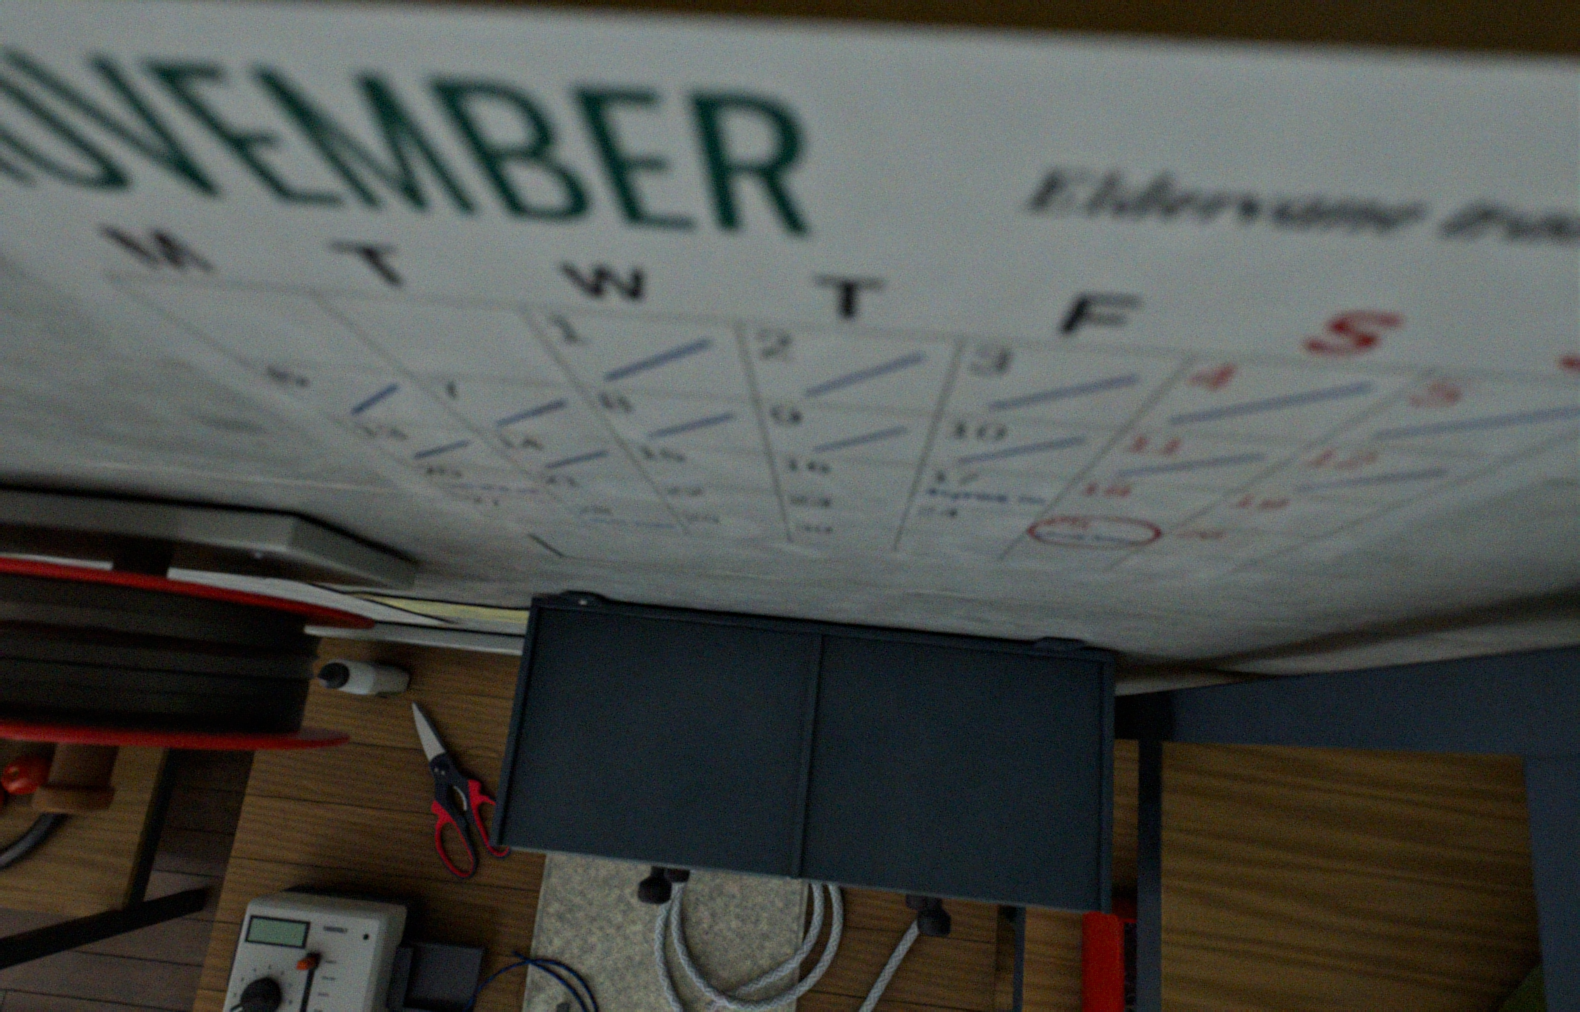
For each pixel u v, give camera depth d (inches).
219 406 8.80
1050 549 10.95
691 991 35.13
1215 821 21.56
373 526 14.64
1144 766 23.03
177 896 67.80
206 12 3.38
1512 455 6.46
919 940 35.52
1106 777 20.16
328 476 11.42
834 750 20.69
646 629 21.52
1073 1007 33.36
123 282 5.91
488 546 15.44
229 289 5.85
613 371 6.57
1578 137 3.31
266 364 7.18
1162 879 21.29
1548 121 3.25
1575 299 4.38
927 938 35.53
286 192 4.59
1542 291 4.34
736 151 3.88
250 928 33.02
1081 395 6.14
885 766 20.58
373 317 6.05
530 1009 35.12
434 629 36.82
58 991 68.75
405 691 38.53
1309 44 3.01
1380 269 4.28
